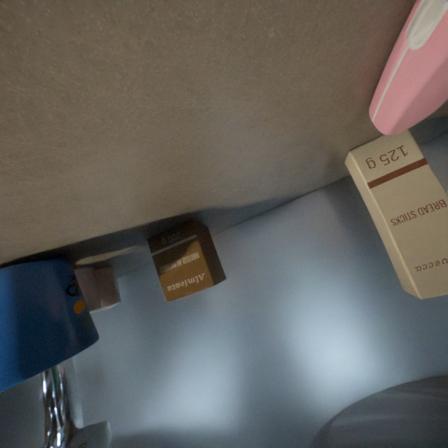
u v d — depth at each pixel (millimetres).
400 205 232
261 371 421
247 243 447
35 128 82
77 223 174
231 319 447
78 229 185
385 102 131
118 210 184
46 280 197
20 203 121
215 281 285
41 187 115
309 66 104
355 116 174
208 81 92
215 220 355
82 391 561
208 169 179
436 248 218
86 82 73
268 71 98
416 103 120
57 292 201
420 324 345
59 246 203
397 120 136
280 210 432
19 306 180
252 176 230
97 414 539
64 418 375
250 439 417
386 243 261
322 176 332
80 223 176
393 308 359
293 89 117
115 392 527
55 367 388
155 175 155
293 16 78
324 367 386
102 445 363
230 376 439
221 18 69
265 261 434
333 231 400
